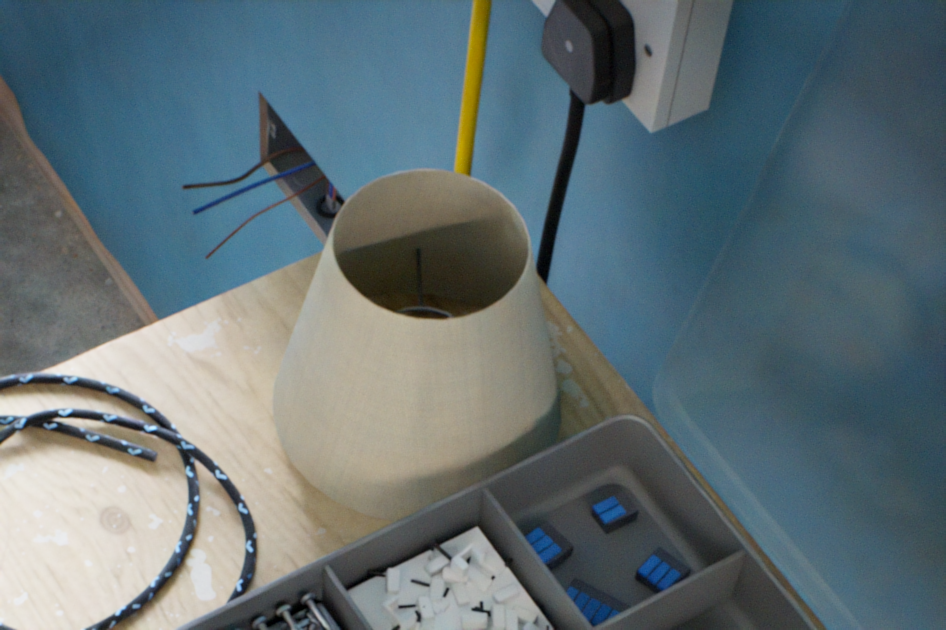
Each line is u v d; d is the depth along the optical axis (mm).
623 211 1125
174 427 1016
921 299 925
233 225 1699
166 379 1037
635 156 1088
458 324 916
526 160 1197
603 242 1161
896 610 1062
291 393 998
